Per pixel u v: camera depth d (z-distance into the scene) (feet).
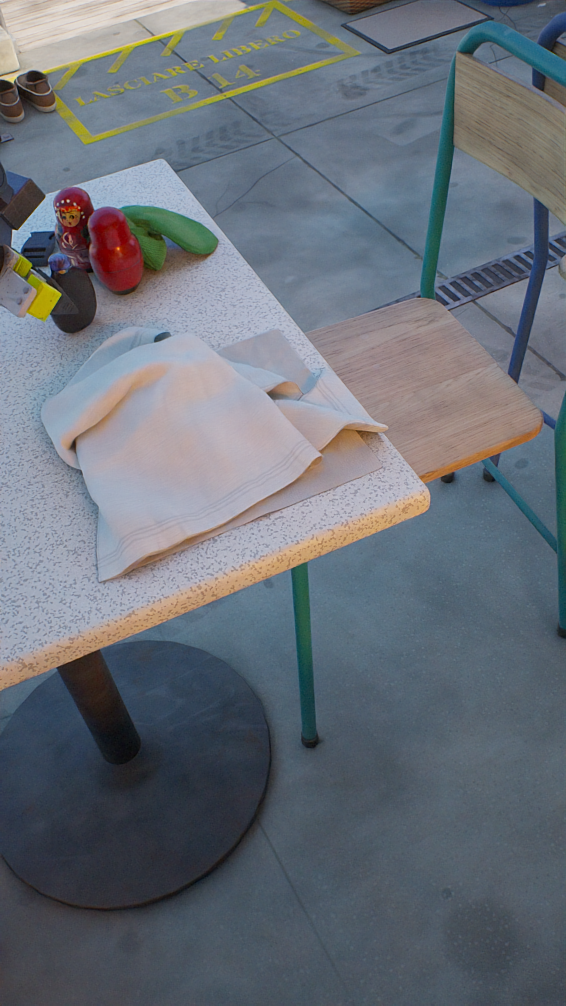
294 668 4.937
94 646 2.239
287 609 5.202
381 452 2.505
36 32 11.547
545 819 4.251
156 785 4.452
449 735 4.582
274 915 4.094
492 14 10.411
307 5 11.179
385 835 4.281
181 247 3.194
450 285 7.062
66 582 2.317
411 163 8.380
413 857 4.199
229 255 3.234
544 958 3.861
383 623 5.069
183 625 5.204
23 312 2.581
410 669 4.857
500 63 9.555
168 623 5.225
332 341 4.361
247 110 9.453
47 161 9.171
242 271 3.159
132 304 3.097
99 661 3.932
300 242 7.703
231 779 4.471
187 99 9.779
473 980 3.834
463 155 8.376
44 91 9.811
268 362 2.810
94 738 4.319
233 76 10.042
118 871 4.229
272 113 9.348
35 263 3.301
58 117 9.822
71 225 3.093
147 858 4.252
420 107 9.091
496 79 3.617
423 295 4.587
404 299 7.006
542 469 5.706
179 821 4.344
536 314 6.730
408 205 7.909
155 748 4.545
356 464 2.481
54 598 2.286
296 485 2.452
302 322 6.966
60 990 3.980
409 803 4.371
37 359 2.949
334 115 9.173
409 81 9.502
